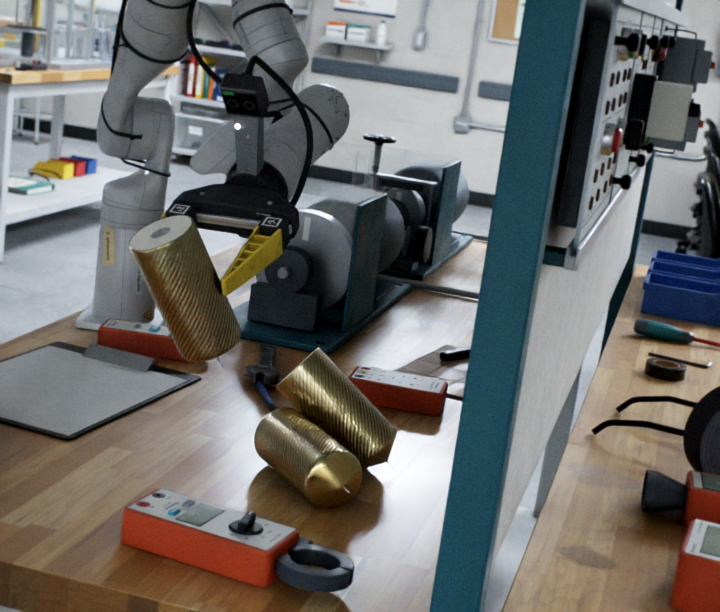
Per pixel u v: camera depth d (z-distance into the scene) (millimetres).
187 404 1641
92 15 6409
